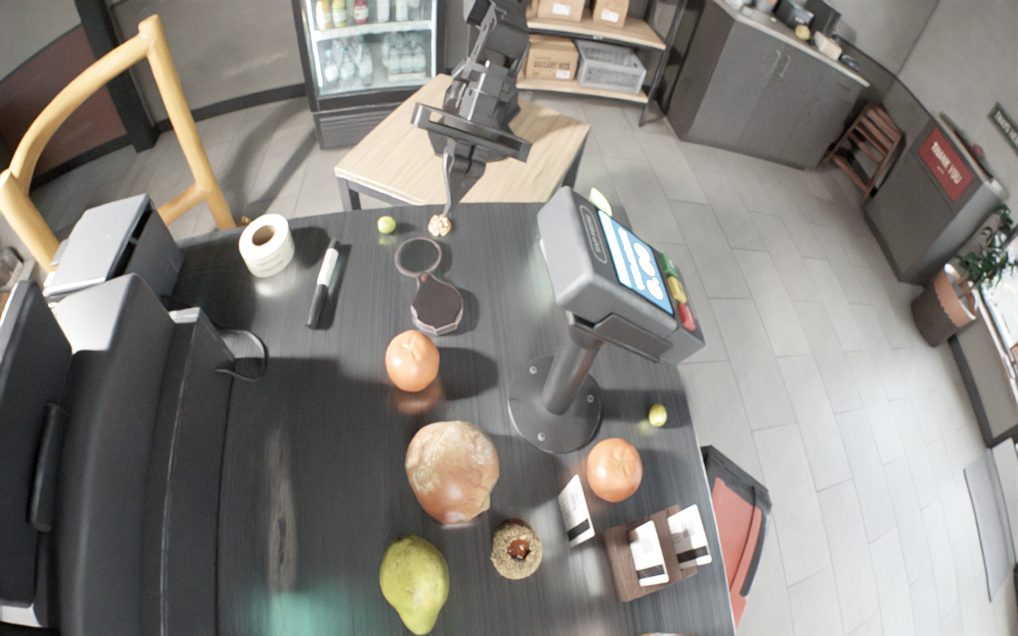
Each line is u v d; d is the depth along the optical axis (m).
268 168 1.914
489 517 0.447
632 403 0.526
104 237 0.375
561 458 0.485
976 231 1.752
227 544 0.389
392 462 0.459
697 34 1.973
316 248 0.572
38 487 0.181
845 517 1.463
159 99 1.833
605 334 0.305
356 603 0.390
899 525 1.468
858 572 1.355
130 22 1.314
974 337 1.901
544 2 1.775
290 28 1.823
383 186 0.824
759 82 1.953
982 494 1.608
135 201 0.406
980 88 1.354
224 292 0.523
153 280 0.455
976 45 1.234
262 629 0.358
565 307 0.276
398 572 0.359
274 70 2.016
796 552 1.380
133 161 1.910
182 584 0.301
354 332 0.521
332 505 0.429
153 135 1.939
